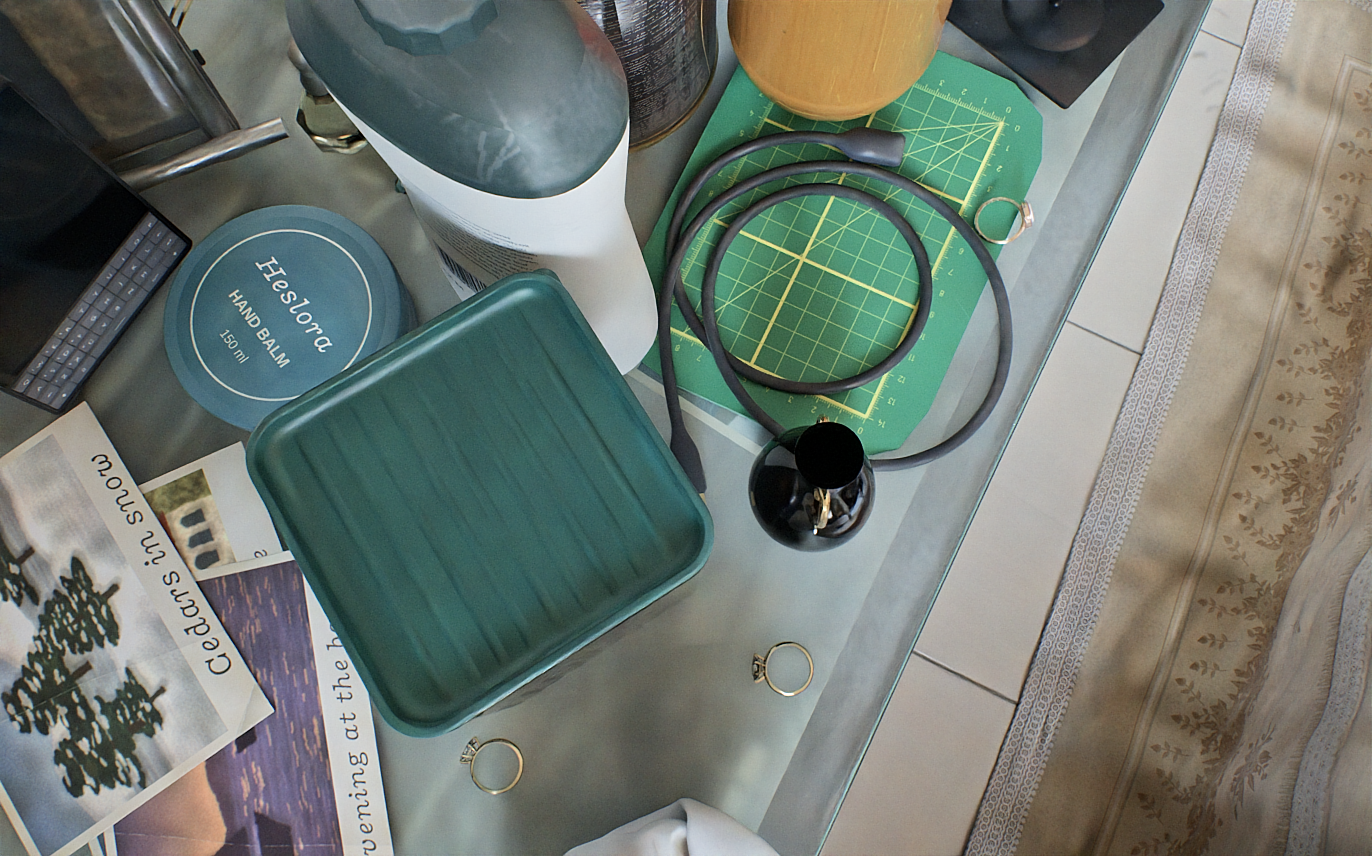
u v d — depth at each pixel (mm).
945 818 1159
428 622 310
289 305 435
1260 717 1071
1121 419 1249
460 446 322
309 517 317
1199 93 1345
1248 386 1253
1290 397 1254
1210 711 1165
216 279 438
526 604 311
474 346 329
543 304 331
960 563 1219
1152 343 1264
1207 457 1237
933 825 1157
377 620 310
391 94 273
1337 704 932
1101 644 1189
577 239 325
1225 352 1261
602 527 316
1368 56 1349
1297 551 1189
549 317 330
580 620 309
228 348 431
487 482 319
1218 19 1368
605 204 315
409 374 326
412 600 312
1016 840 1145
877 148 472
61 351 441
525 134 270
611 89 280
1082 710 1175
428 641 309
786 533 404
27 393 436
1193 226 1301
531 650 308
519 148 272
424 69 266
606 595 311
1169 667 1185
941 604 1209
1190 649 1189
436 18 254
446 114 268
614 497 317
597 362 324
